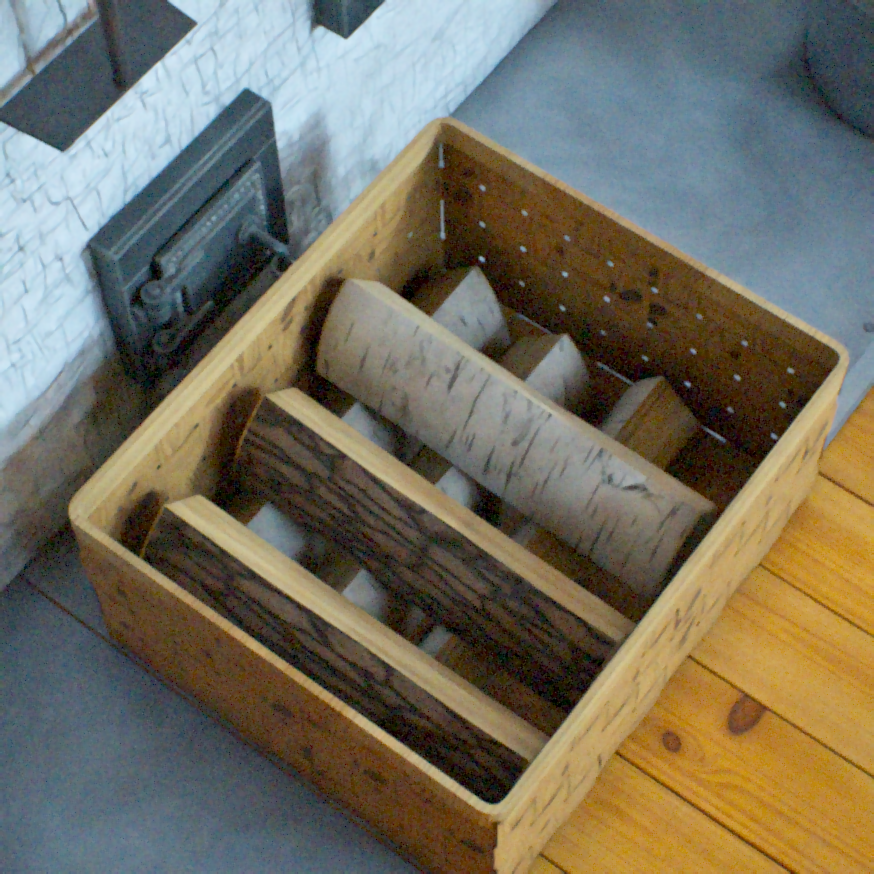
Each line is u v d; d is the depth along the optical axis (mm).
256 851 1444
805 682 1509
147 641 1465
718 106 1774
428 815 1334
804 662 1517
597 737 1383
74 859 1442
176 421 1415
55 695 1505
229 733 1489
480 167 1537
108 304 1444
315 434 1438
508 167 1506
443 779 1258
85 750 1483
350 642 1366
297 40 1478
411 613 1511
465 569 1407
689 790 1468
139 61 1210
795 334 1429
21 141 1255
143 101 1347
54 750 1483
